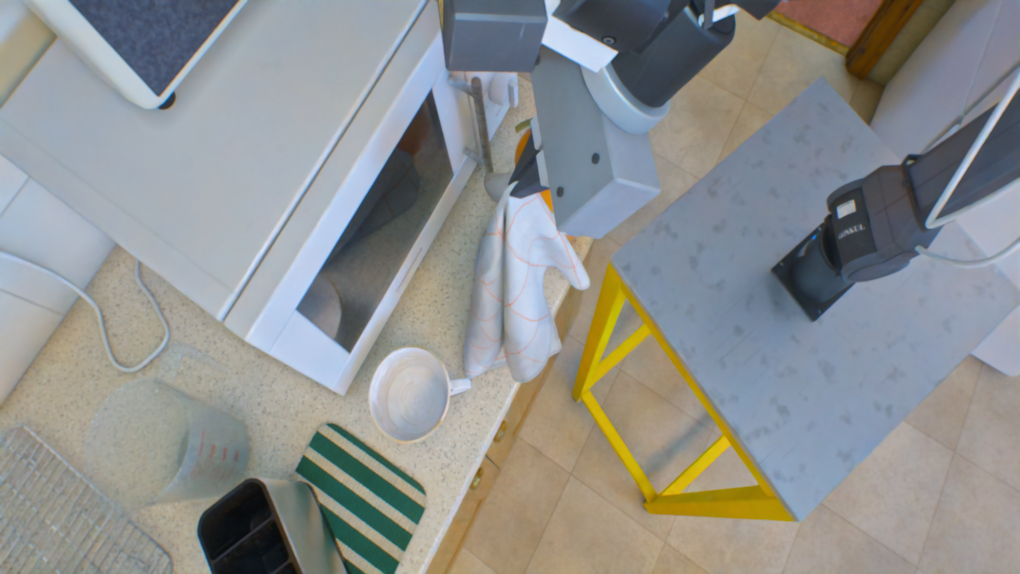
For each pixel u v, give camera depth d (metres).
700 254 0.731
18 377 0.763
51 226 0.716
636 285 0.725
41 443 0.727
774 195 0.747
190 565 0.697
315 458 0.718
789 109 0.778
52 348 0.777
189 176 0.524
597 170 0.335
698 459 1.449
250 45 0.558
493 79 0.716
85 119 0.545
